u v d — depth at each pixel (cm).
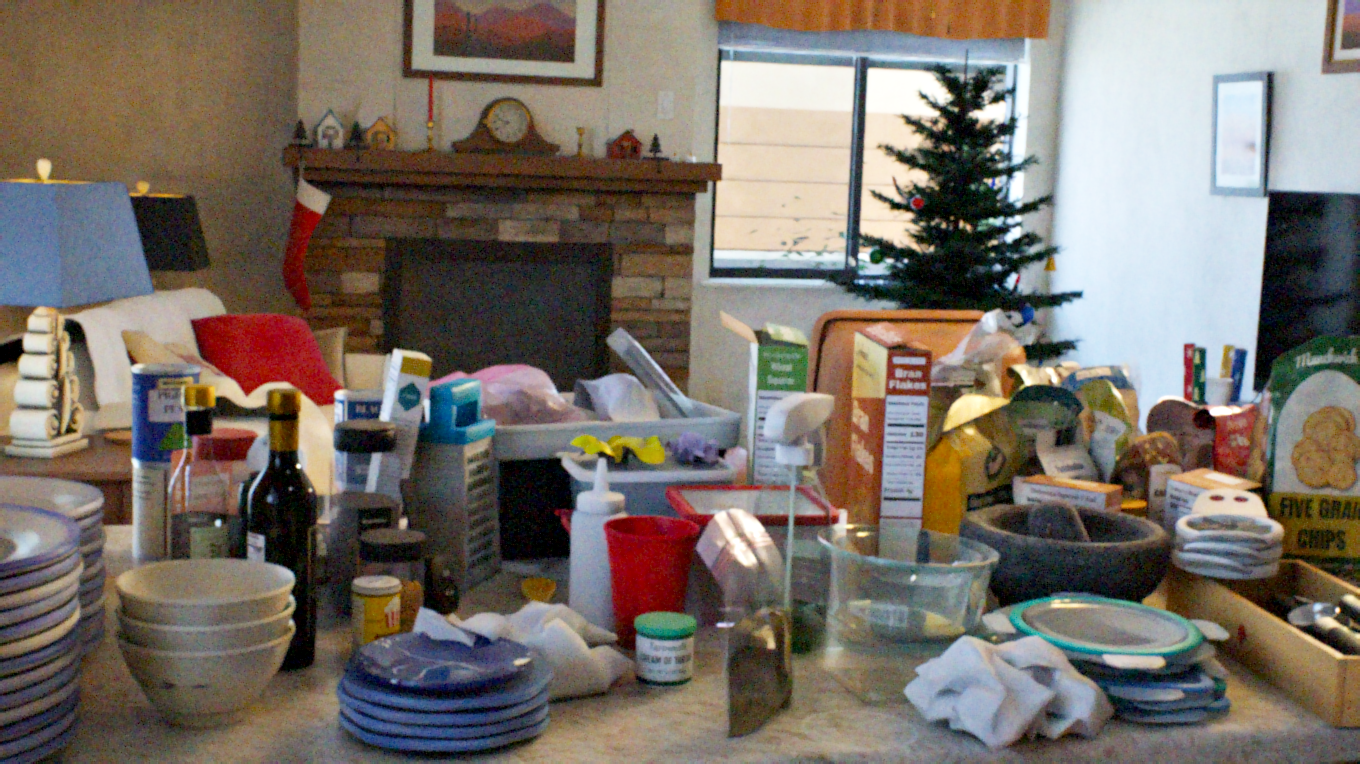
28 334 409.2
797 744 146.5
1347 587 183.2
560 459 207.6
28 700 130.3
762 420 202.7
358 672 142.0
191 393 170.5
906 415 199.1
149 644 141.5
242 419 466.1
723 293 769.0
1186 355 655.1
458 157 667.8
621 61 703.2
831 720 153.1
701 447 197.8
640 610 170.8
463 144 677.6
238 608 141.4
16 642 129.1
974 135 684.2
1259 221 649.5
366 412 208.3
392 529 171.1
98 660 162.8
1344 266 563.9
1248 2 656.7
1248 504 195.7
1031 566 180.0
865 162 790.2
